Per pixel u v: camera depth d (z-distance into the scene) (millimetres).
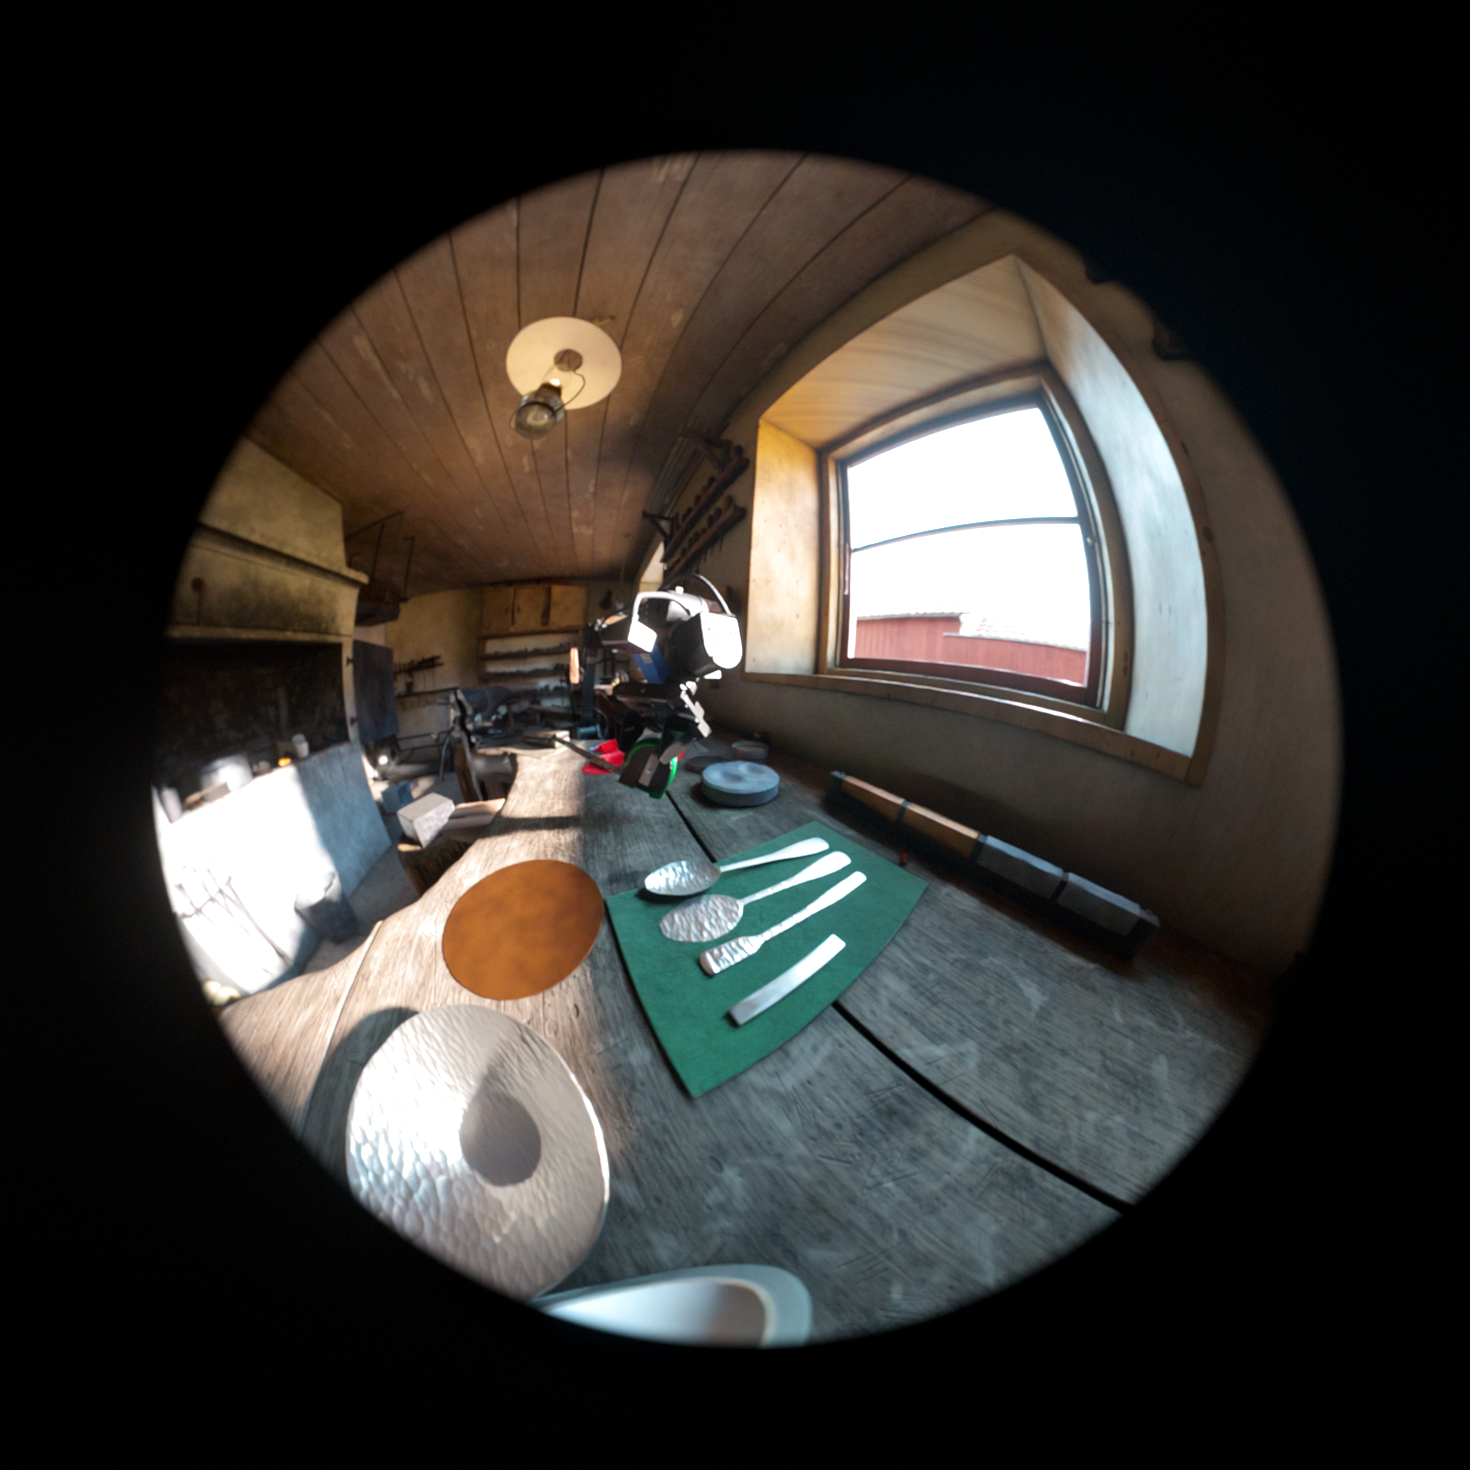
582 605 2732
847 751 506
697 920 177
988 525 362
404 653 1490
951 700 307
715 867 231
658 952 144
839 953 148
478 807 276
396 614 745
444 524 704
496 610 2076
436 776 1714
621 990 113
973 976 105
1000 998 79
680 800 385
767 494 629
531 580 2384
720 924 175
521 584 2321
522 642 2592
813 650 908
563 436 555
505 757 523
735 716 890
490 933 114
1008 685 445
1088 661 252
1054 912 116
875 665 795
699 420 671
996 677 470
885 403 317
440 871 263
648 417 600
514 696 902
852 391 306
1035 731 206
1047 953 90
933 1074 51
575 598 2638
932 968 124
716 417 658
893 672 742
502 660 2491
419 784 1458
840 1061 75
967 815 304
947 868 232
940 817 251
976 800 292
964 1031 69
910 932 161
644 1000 107
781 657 841
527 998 83
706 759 536
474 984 70
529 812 294
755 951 151
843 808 375
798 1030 95
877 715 437
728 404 572
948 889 201
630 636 221
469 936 101
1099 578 166
